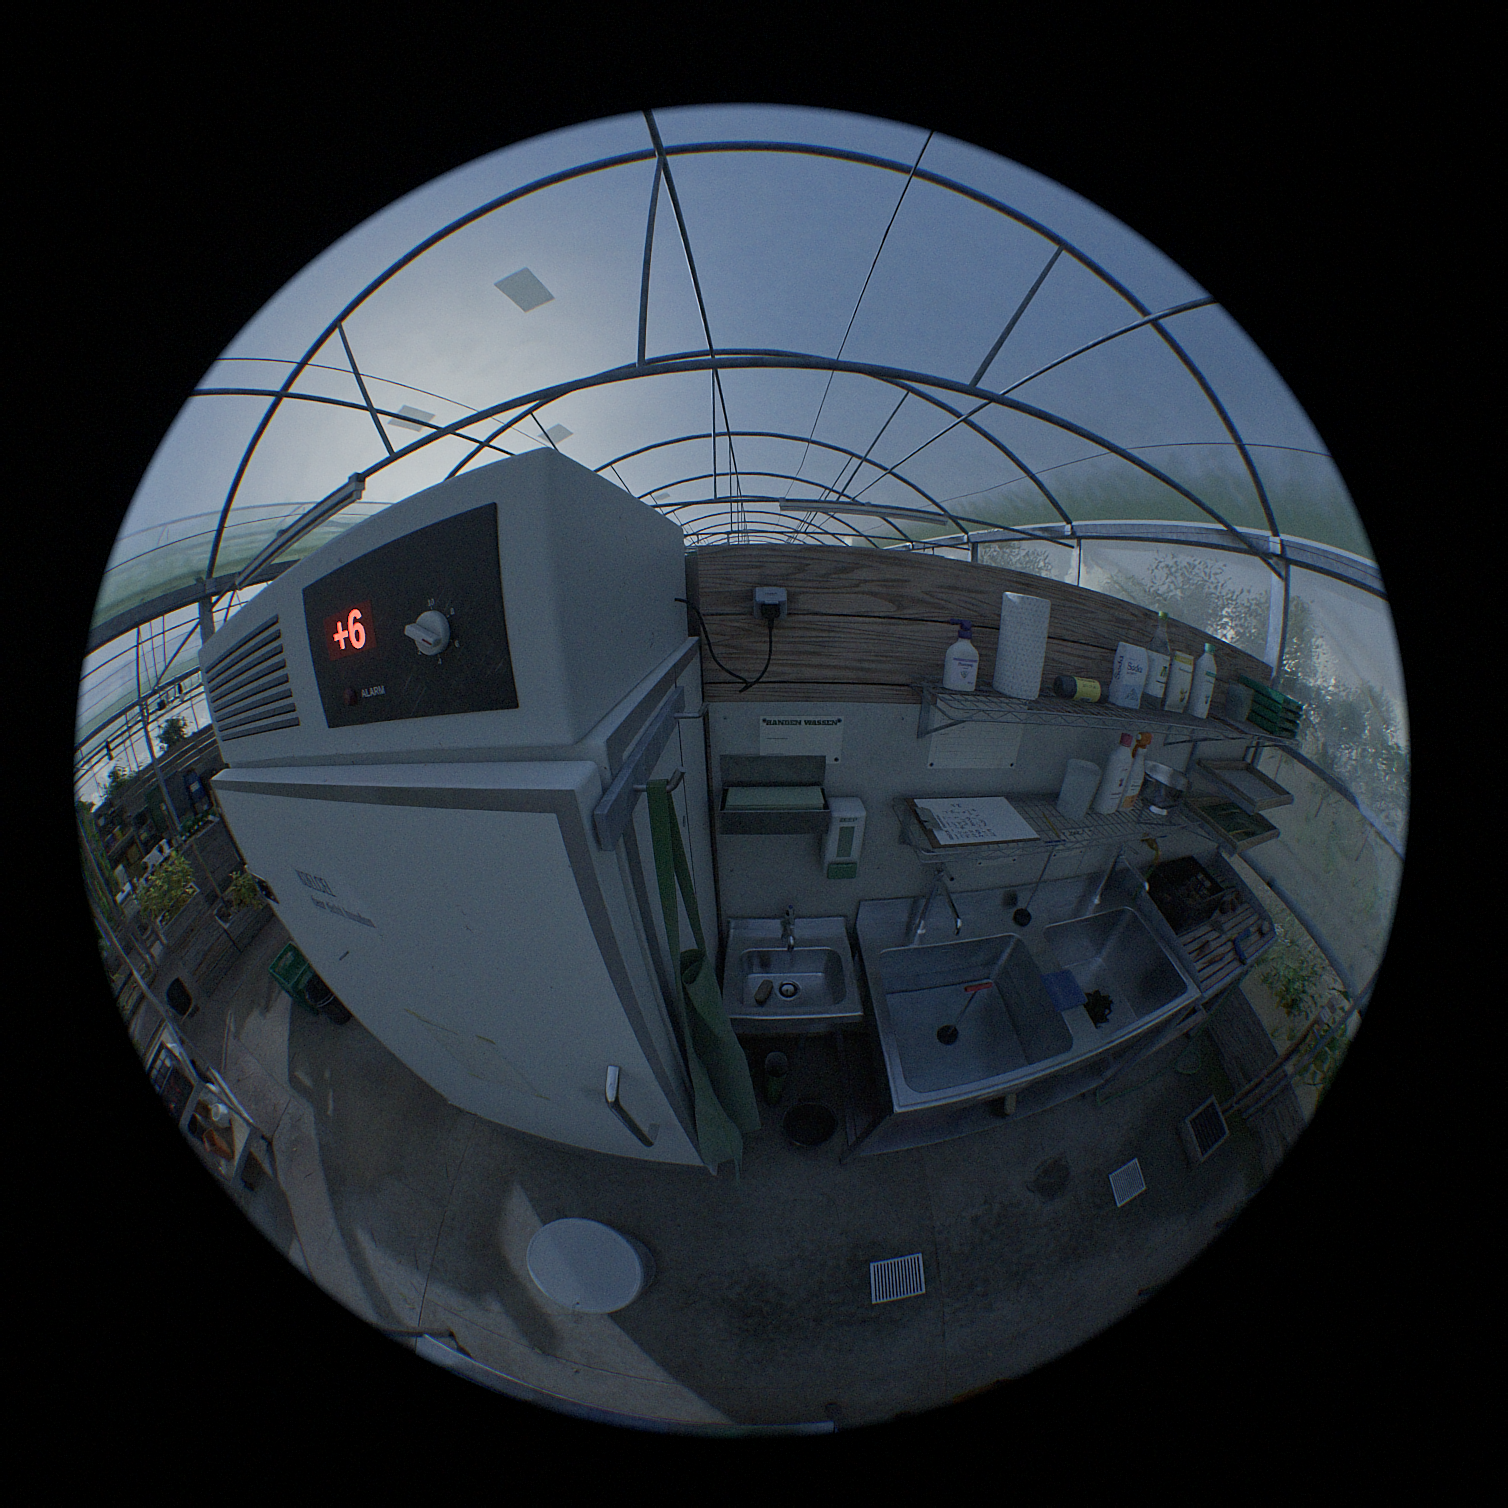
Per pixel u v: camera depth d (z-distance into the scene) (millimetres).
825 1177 1062
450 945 411
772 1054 1345
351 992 584
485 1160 973
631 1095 590
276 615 265
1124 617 820
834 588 875
